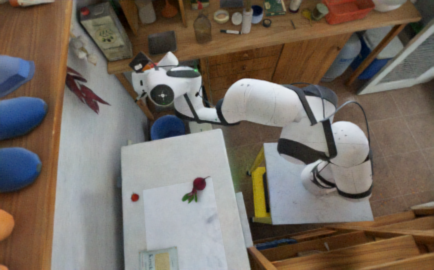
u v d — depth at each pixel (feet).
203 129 6.394
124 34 4.177
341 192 2.373
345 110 6.779
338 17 4.291
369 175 2.224
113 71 4.426
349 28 4.424
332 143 1.773
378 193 5.868
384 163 6.138
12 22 1.652
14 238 1.089
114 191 3.814
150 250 3.156
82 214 2.813
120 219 3.837
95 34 3.819
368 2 4.337
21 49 1.545
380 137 6.410
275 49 4.773
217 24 4.662
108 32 3.830
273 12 4.566
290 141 1.788
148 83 2.222
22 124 1.251
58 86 1.413
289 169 3.630
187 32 4.633
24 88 1.420
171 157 3.683
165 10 4.757
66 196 2.578
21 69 1.412
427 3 6.039
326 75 6.757
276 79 5.910
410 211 5.367
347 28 4.425
